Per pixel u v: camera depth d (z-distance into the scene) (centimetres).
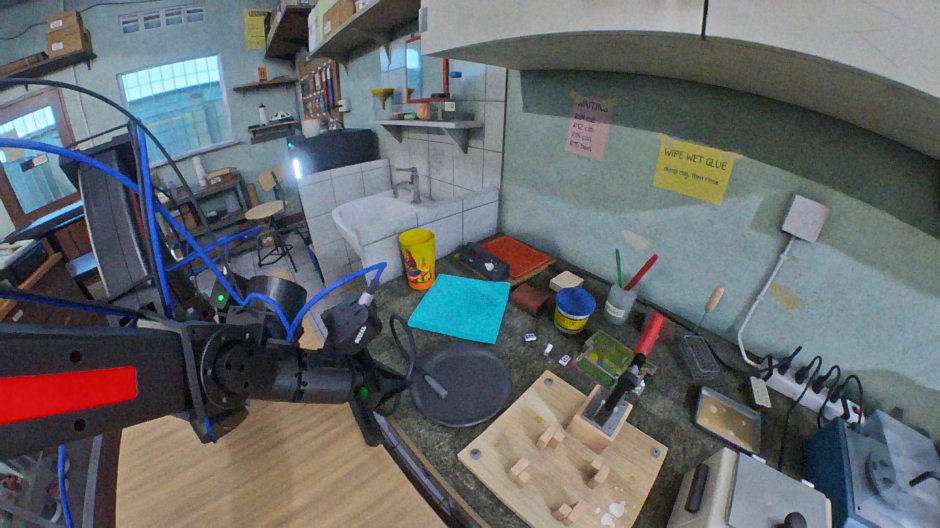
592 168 61.0
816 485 17.4
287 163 257.4
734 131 36.1
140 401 7.3
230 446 26.7
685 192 47.4
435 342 50.3
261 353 16.7
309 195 106.6
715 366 43.0
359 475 27.6
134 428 23.0
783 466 23.7
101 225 12.9
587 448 31.4
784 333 38.5
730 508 15.6
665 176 49.3
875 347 23.2
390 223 61.3
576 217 69.5
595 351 43.9
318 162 113.3
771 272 38.5
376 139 132.3
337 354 23.7
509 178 80.8
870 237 22.3
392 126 107.8
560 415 36.1
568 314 50.0
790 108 27.2
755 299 42.3
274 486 24.0
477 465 30.0
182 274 31.0
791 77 17.1
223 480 22.5
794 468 22.7
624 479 27.1
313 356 23.6
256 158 230.5
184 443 24.6
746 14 13.2
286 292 22.2
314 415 33.8
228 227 233.7
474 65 71.5
